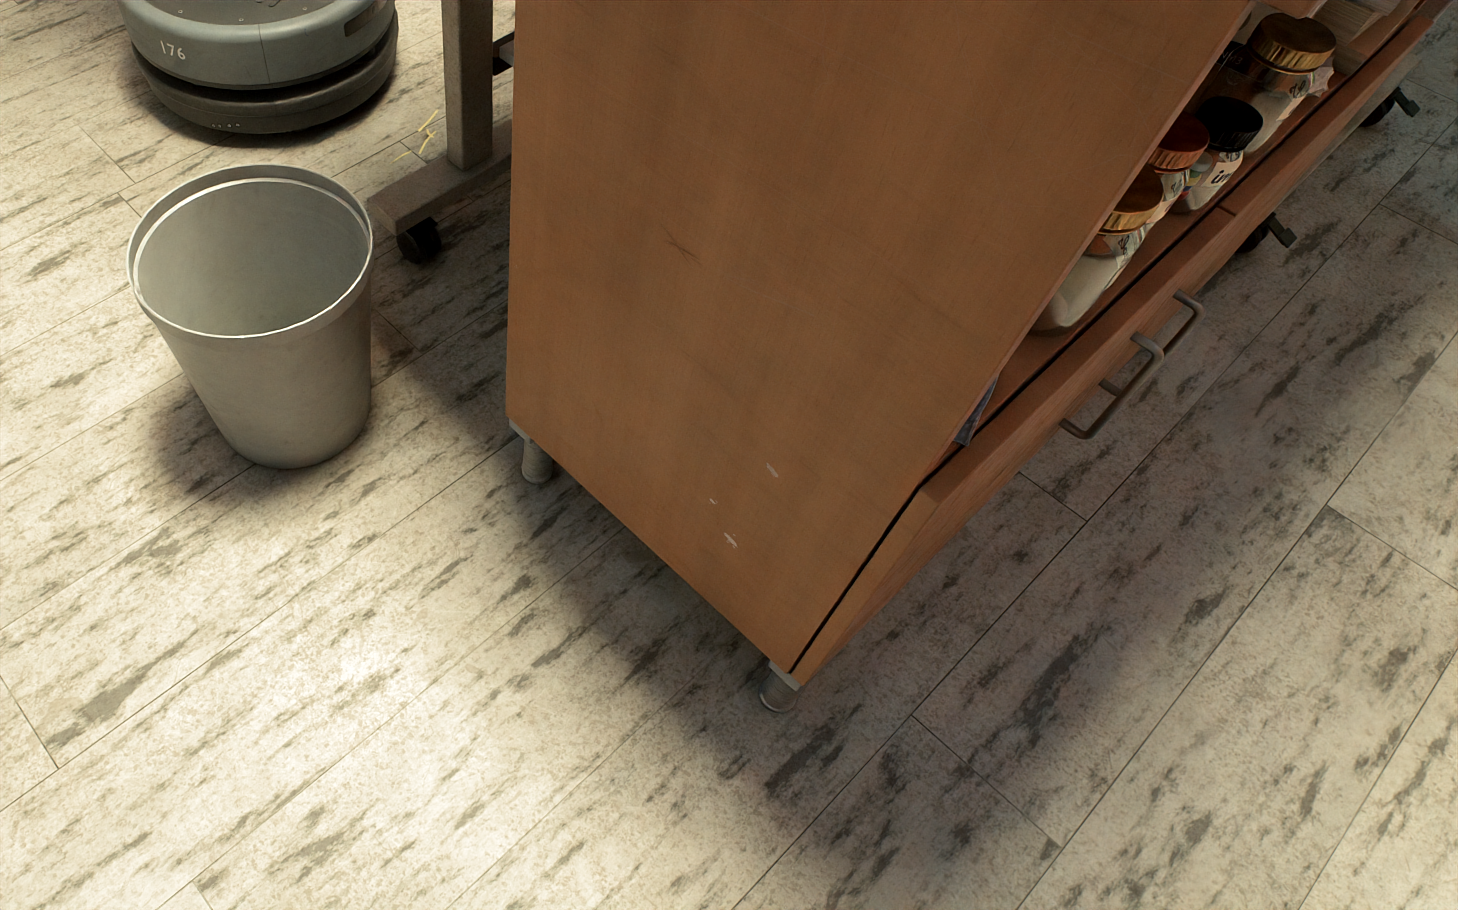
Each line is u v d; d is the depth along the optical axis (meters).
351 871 1.026
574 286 0.900
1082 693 1.147
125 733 1.103
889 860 1.041
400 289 1.482
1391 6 0.911
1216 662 1.171
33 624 1.173
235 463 1.304
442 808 1.063
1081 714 1.133
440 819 1.057
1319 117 0.941
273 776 1.079
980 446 0.722
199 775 1.078
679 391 0.864
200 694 1.129
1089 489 1.304
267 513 1.263
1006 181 0.517
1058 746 1.112
